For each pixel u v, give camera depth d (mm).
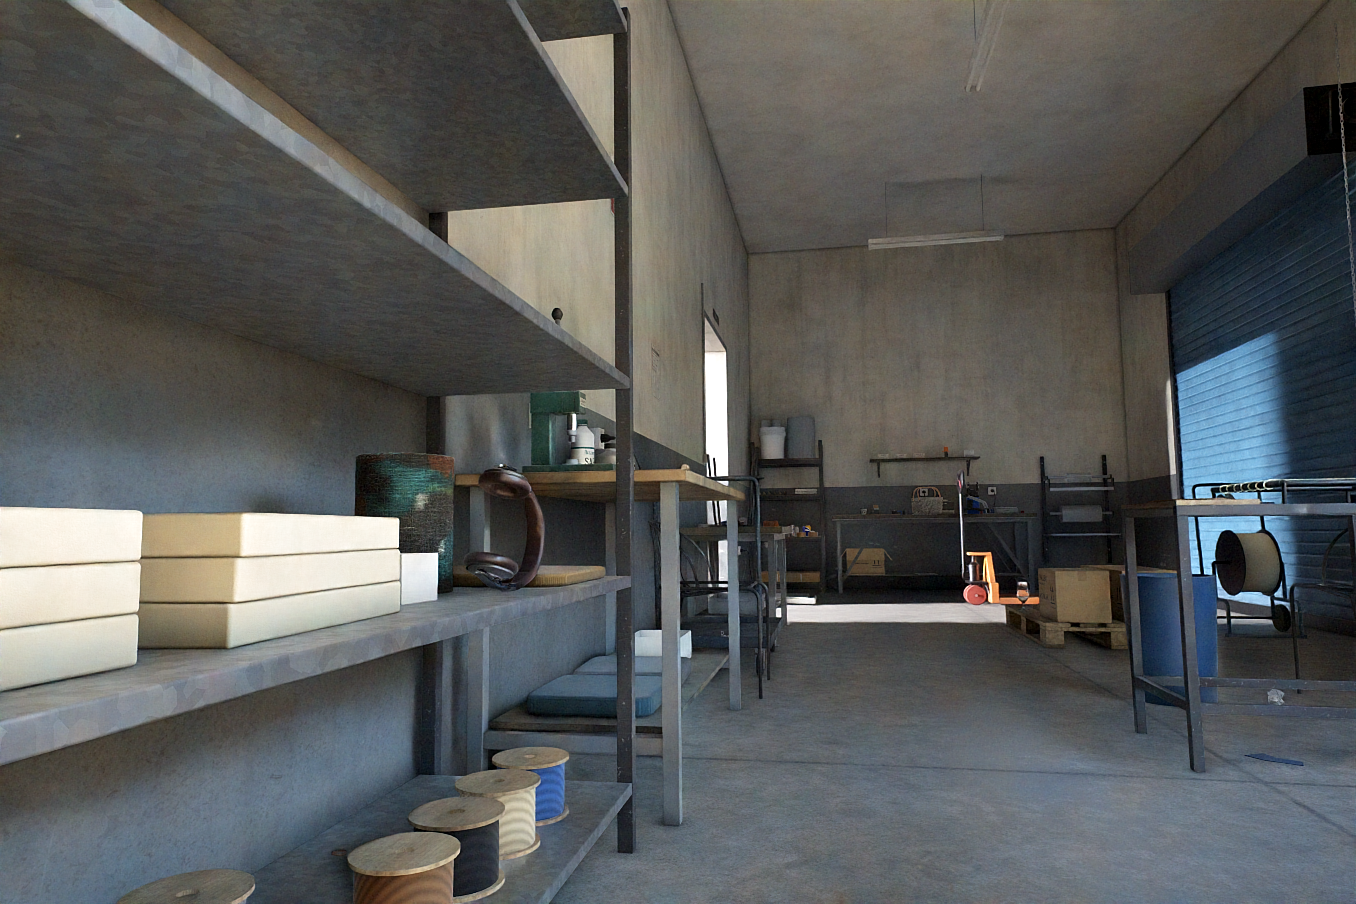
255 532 794
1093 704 3451
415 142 1732
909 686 3868
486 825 1346
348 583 969
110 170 781
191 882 1118
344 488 1757
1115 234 9945
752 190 8726
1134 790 2327
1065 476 9622
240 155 751
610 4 1951
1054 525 9798
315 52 1410
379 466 1405
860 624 6396
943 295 10236
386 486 1401
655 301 4963
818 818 2116
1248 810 2163
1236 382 6960
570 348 1547
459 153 1784
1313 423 5861
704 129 7193
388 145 1745
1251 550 5542
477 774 1590
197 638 766
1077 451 9821
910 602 8263
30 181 805
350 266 1062
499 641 2538
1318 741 2850
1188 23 5957
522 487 1453
